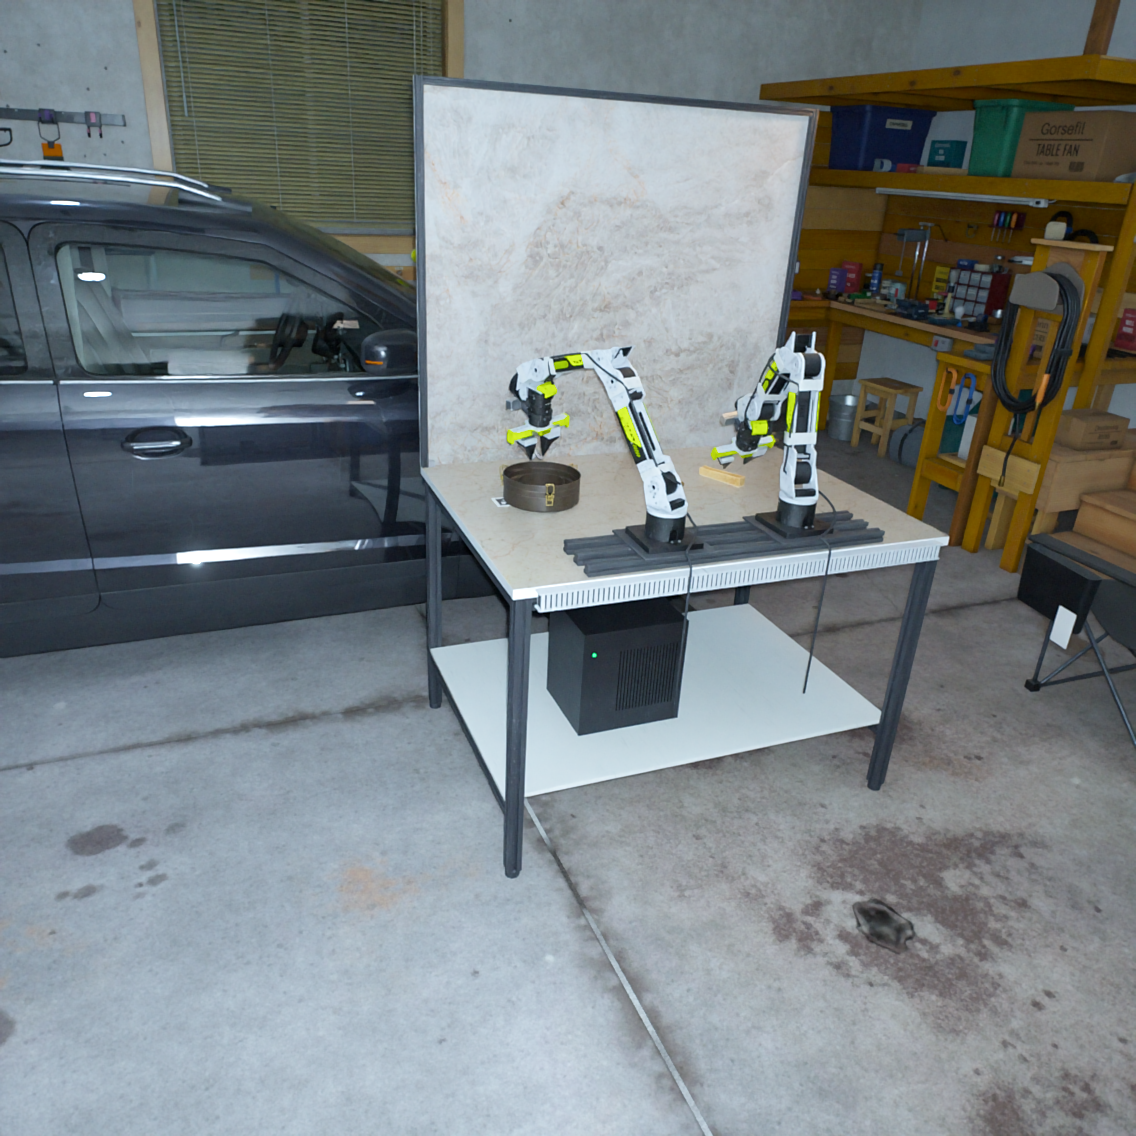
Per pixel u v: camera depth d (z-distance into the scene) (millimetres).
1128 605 3116
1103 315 4239
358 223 5219
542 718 2554
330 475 2837
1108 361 4436
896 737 2967
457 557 3150
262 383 2704
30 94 4380
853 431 6100
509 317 2590
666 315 2768
